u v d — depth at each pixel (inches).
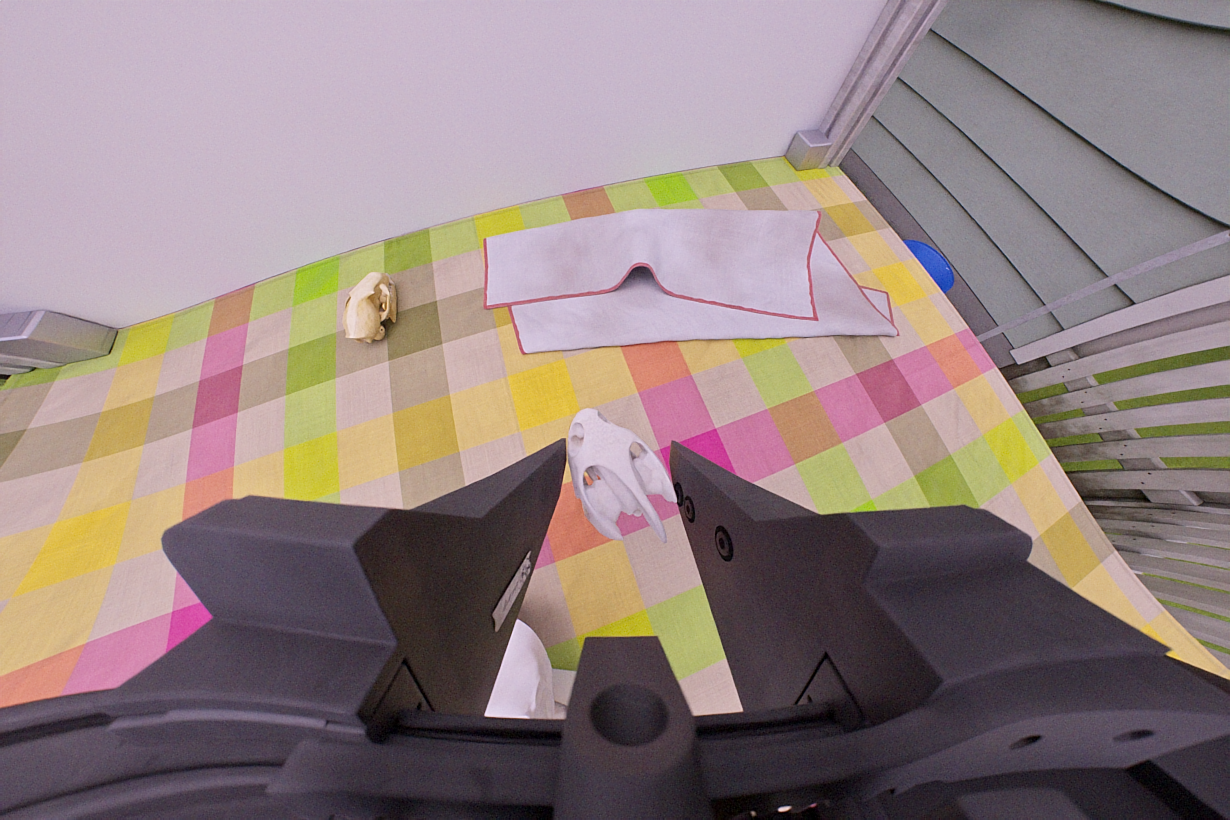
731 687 7.35
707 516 2.89
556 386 10.05
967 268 43.47
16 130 5.89
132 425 8.65
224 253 9.42
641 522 8.74
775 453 9.63
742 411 10.07
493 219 12.52
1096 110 26.84
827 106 13.02
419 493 8.66
